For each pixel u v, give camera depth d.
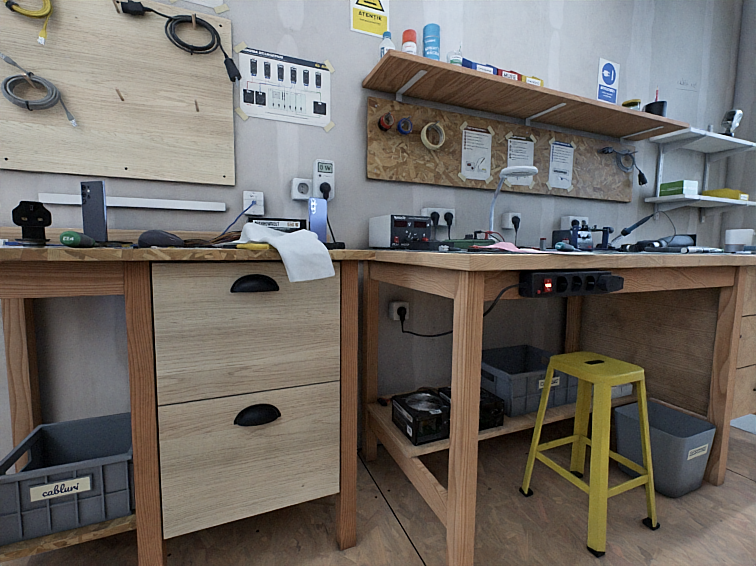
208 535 0.965
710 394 1.197
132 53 0.977
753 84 2.075
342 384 0.880
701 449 1.134
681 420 1.256
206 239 1.077
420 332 1.435
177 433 0.740
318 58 1.186
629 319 1.478
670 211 2.009
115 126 0.977
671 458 1.110
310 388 0.844
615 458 1.098
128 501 0.791
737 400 1.190
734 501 1.119
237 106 1.104
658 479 1.150
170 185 1.053
